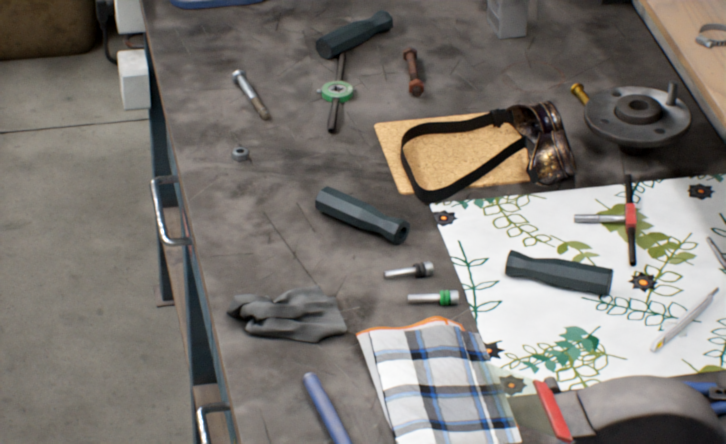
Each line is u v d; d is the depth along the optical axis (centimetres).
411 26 279.9
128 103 337.3
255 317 219.8
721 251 233.9
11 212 391.6
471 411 209.1
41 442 334.2
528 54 273.2
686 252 233.8
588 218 238.0
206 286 228.4
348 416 209.2
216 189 245.2
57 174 403.0
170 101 262.8
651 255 233.3
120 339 357.6
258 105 259.7
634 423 172.6
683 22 233.8
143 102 337.7
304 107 261.5
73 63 440.6
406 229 235.1
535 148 242.1
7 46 437.4
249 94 262.1
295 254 233.7
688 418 173.5
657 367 215.8
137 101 337.3
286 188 245.4
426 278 229.7
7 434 335.9
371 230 236.5
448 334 217.5
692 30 232.1
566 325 222.0
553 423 171.5
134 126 418.4
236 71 265.8
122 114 422.5
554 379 177.2
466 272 230.5
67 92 430.1
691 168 249.1
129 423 338.2
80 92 430.1
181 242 253.9
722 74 223.6
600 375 214.6
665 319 222.8
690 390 177.2
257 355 217.8
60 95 429.1
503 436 206.2
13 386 346.5
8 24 433.8
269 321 219.4
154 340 357.4
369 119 259.0
